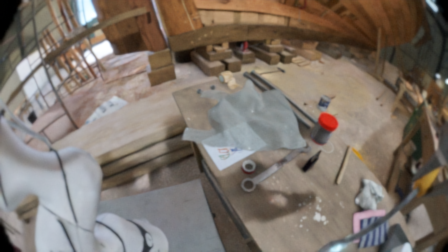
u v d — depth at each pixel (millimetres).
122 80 2321
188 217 438
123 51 1626
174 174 1185
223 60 2331
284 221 329
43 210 68
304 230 306
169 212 444
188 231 406
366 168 413
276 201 367
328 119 446
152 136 1021
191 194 494
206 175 1171
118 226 211
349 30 3049
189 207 462
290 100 644
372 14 1789
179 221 426
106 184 919
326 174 414
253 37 2386
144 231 294
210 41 2102
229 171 431
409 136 964
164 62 2040
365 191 326
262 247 287
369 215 276
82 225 113
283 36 2643
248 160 442
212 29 1972
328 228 299
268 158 461
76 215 110
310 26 2713
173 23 1640
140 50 1760
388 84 2837
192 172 1205
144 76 2419
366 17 2040
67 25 1242
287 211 346
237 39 2285
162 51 1911
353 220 296
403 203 97
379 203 311
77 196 124
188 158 1296
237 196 380
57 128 1271
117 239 185
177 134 1106
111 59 3587
